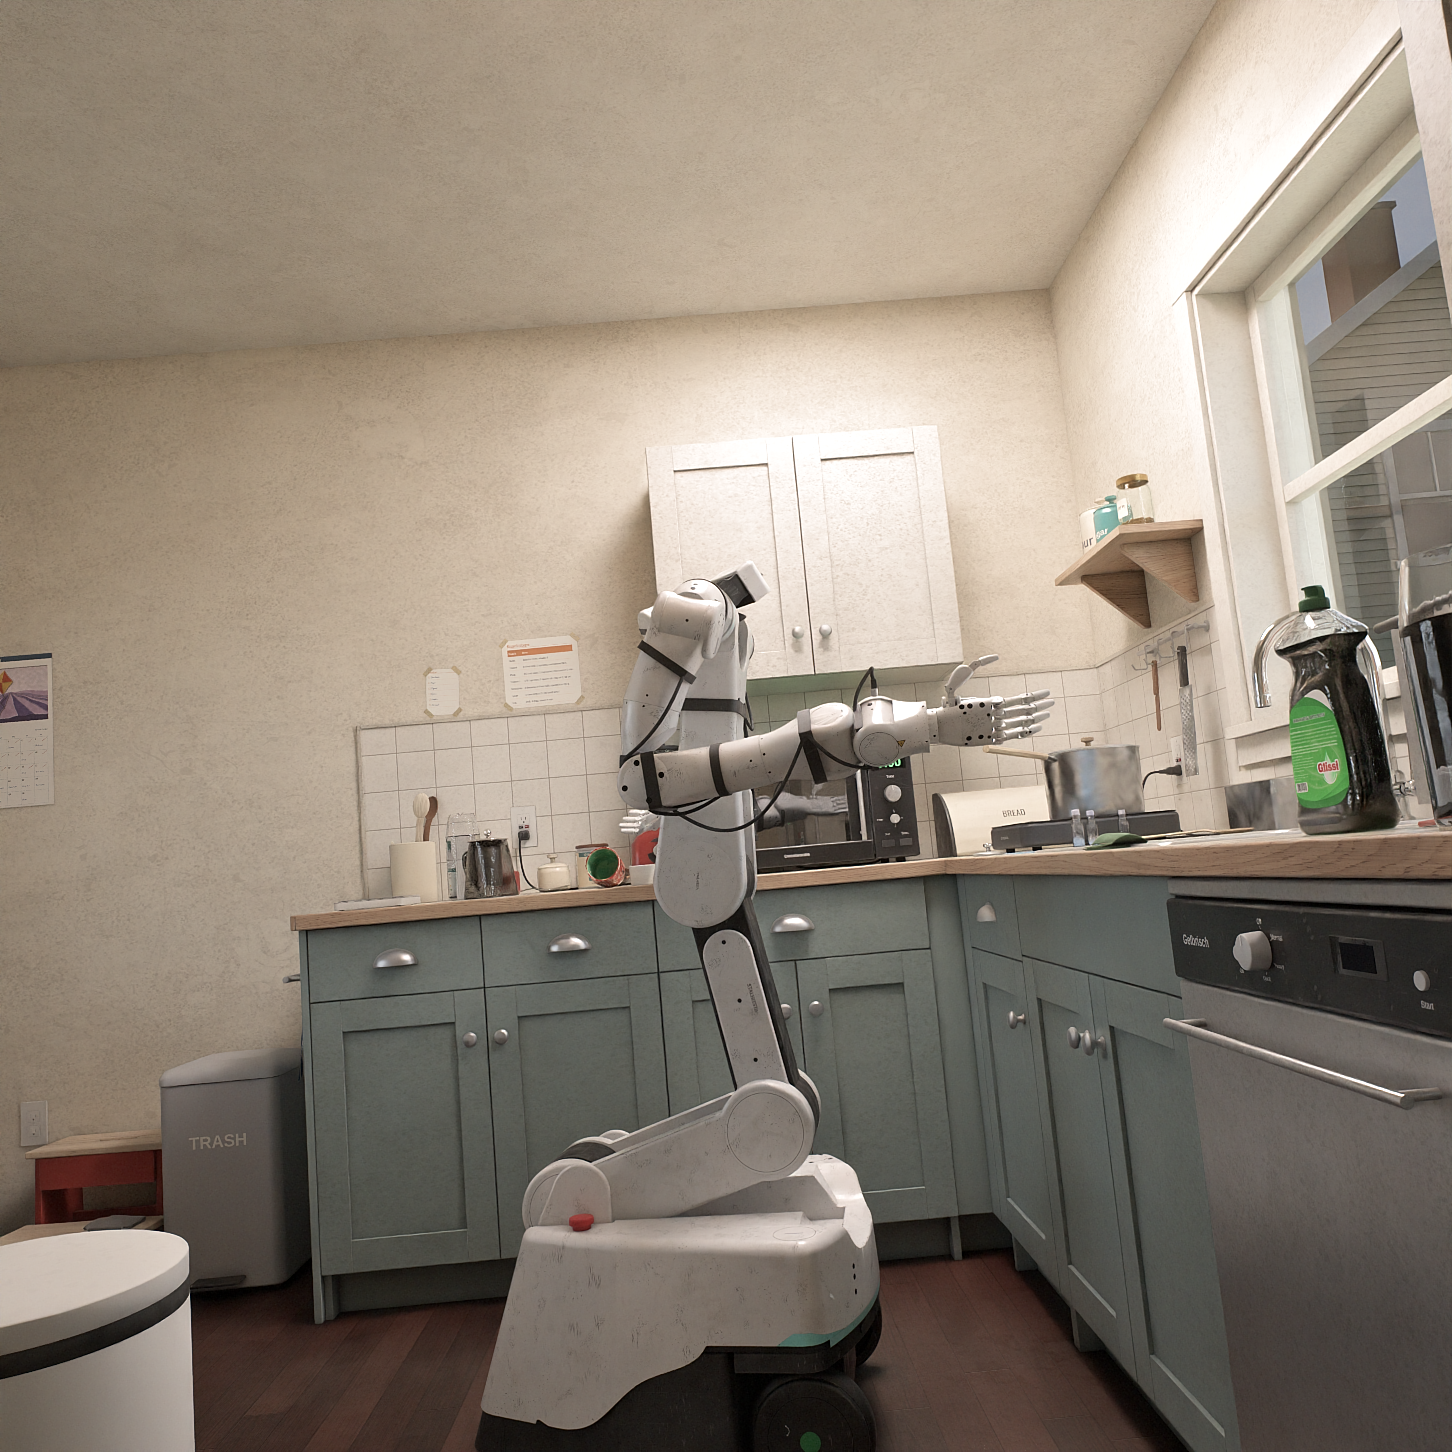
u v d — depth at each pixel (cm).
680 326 360.2
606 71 248.7
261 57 235.8
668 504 320.3
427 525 351.5
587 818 341.0
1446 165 129.5
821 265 337.3
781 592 317.7
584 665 346.9
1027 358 360.4
